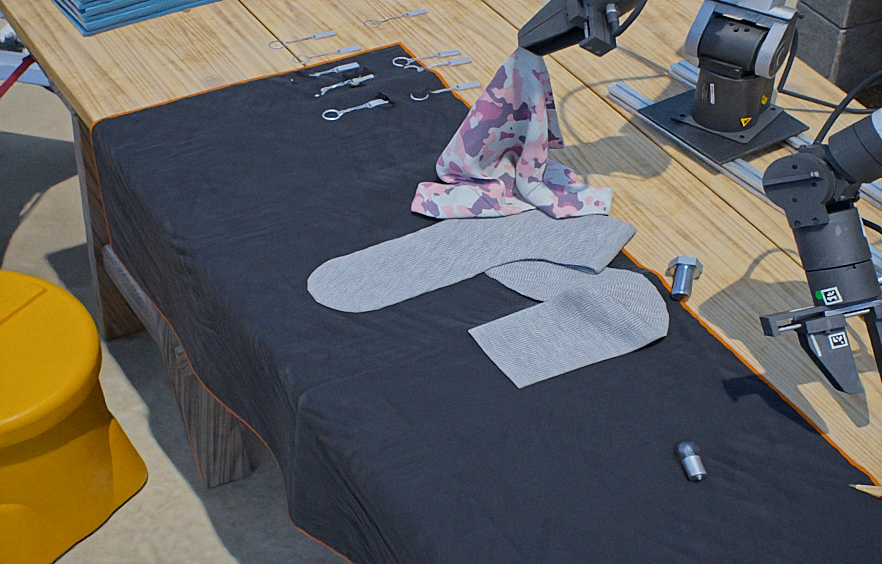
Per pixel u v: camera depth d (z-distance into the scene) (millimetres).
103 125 1797
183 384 2294
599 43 1453
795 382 1518
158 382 2605
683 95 1815
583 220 1666
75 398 2108
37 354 2131
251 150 1768
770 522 1391
